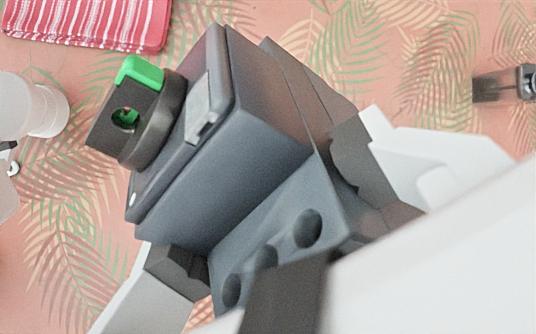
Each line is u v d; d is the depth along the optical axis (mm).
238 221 76
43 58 325
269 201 73
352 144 67
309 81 114
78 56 345
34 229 323
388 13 517
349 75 492
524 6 652
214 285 73
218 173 63
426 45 547
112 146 68
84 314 347
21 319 311
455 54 573
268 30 442
